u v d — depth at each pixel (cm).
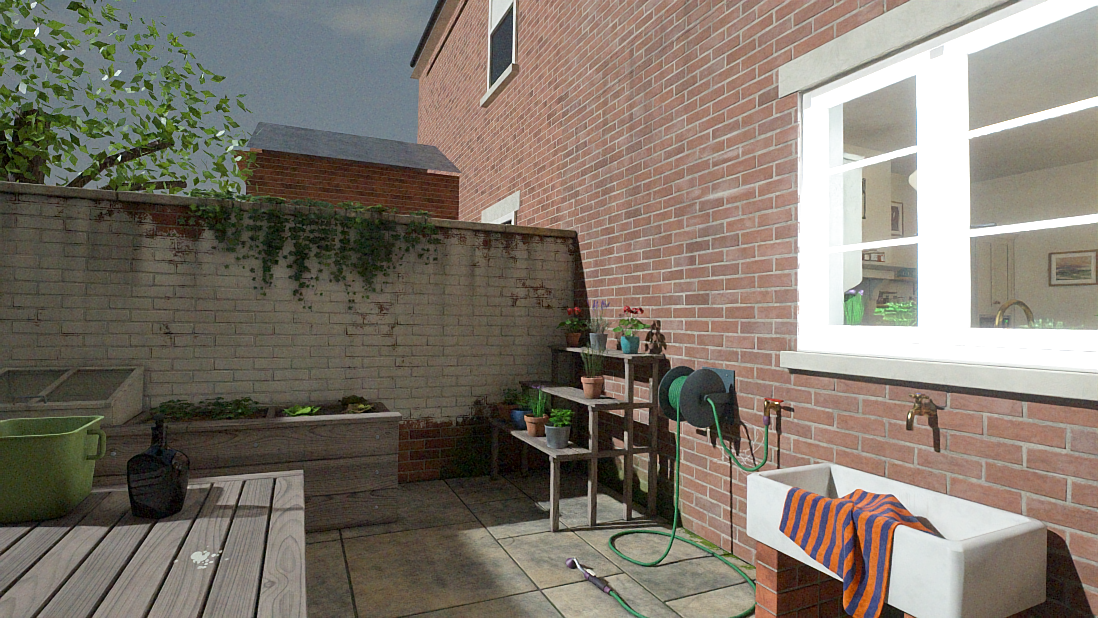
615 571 261.6
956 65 192.4
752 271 275.2
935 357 193.5
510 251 431.8
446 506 347.9
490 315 424.4
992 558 145.8
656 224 351.4
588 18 443.7
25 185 308.0
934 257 197.5
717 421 269.9
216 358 349.2
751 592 242.4
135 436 268.5
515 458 430.5
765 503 198.7
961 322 189.3
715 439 296.3
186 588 91.1
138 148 518.6
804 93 251.5
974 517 173.5
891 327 212.3
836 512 170.4
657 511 341.5
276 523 121.0
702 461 305.5
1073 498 157.2
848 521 165.7
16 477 115.8
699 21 317.1
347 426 308.9
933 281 197.6
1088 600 153.0
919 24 201.0
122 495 136.4
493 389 424.3
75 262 319.9
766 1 270.4
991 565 145.6
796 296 250.1
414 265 401.3
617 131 397.7
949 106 194.4
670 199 338.3
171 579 94.0
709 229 305.1
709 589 244.8
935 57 198.4
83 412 269.2
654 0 359.0
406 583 246.0
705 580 253.4
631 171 379.2
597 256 419.9
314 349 372.8
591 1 439.4
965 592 140.7
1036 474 165.6
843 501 172.3
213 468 282.4
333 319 378.0
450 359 411.0
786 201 256.7
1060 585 159.1
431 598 233.2
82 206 321.9
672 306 334.2
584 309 437.0
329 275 377.7
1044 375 160.9
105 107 586.6
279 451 294.7
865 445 217.4
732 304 287.8
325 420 301.6
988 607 144.9
